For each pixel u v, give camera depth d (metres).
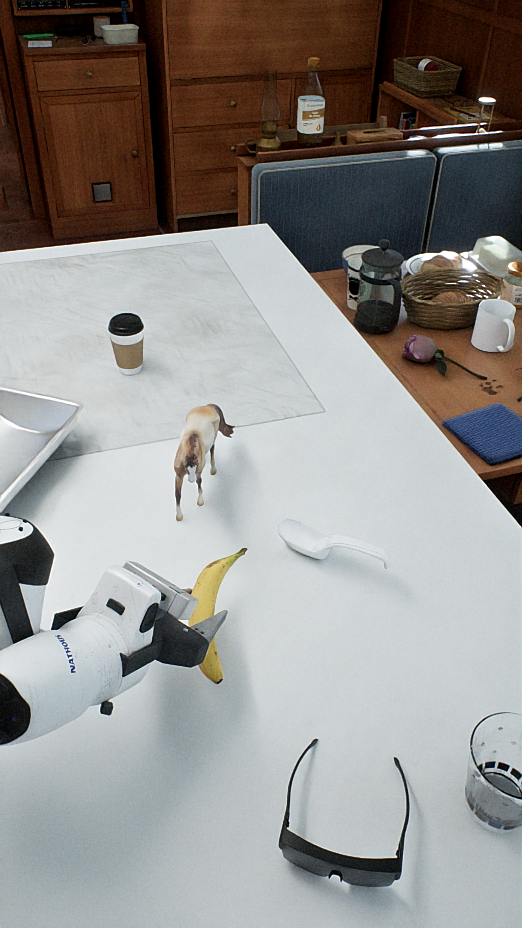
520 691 0.903
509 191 2.530
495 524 1.128
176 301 1.663
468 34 3.115
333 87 3.799
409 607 1.000
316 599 1.008
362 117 3.941
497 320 1.663
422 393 1.581
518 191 2.541
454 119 2.865
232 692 0.895
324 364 1.471
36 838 0.759
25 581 0.692
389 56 3.749
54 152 3.648
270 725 0.862
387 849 0.757
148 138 3.748
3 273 1.756
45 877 0.731
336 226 2.401
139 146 3.758
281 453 1.251
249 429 1.302
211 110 3.674
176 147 3.729
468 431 1.462
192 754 0.833
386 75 3.812
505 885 0.732
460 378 1.629
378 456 1.250
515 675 0.920
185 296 1.682
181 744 0.842
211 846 0.756
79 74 3.474
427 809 0.789
